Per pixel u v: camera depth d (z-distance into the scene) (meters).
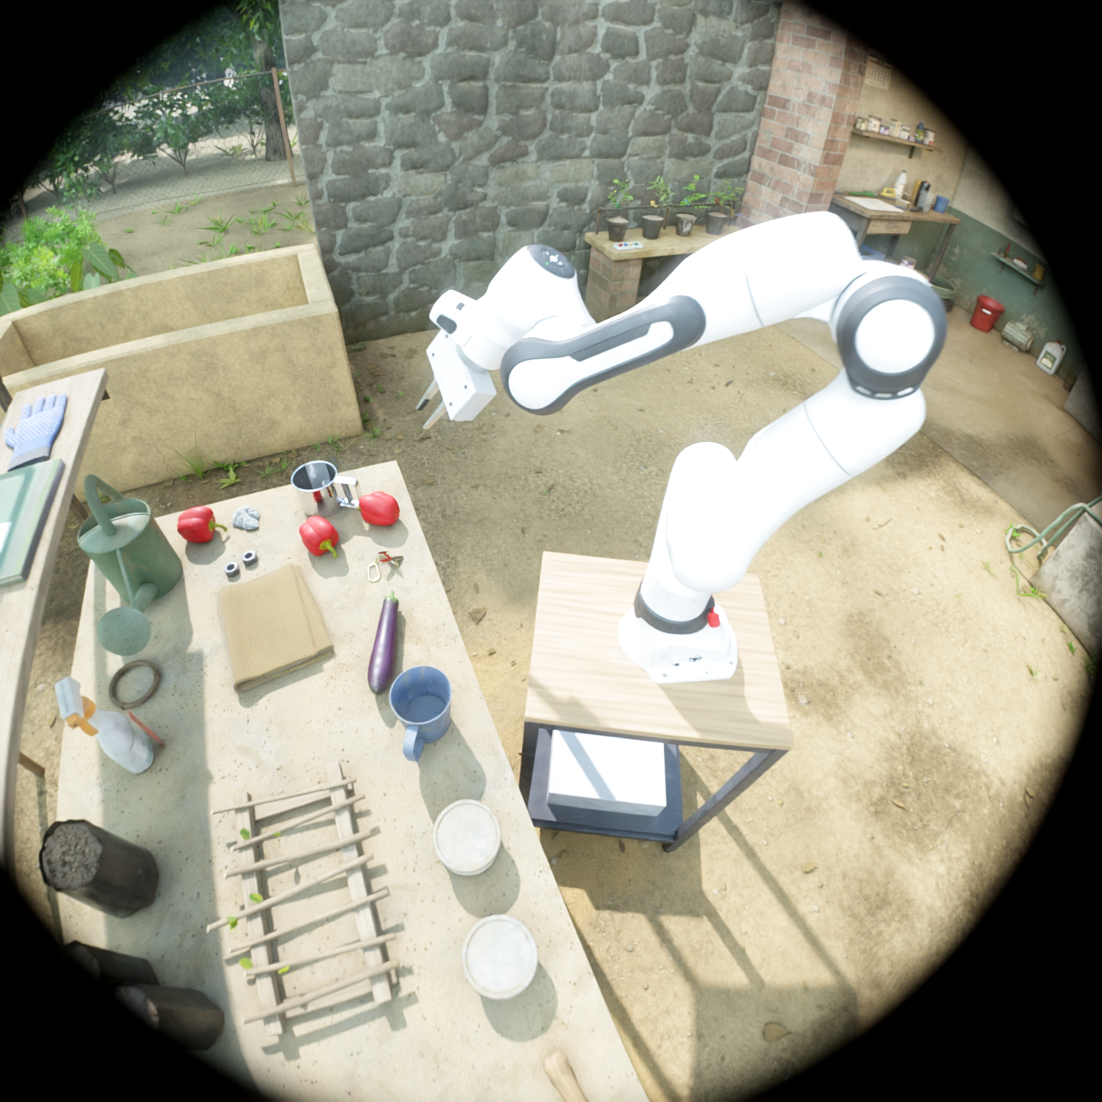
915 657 1.896
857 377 0.501
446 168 2.892
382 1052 0.586
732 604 1.053
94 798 0.783
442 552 2.227
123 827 0.757
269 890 0.715
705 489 0.702
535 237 3.390
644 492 2.502
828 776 1.603
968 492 2.565
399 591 1.091
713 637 0.902
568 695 0.916
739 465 0.656
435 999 0.633
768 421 2.925
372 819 0.792
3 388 0.852
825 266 0.497
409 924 0.696
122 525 0.956
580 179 3.211
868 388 0.508
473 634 1.956
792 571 2.183
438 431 2.808
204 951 0.651
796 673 1.857
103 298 2.546
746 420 2.925
